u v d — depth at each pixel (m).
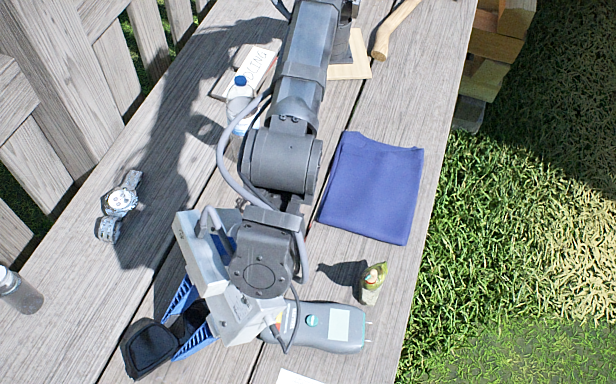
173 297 0.670
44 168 0.795
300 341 0.624
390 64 0.961
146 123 0.837
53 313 0.647
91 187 0.758
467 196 1.812
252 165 0.437
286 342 0.627
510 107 2.085
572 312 1.541
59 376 0.604
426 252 1.611
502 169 1.894
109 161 0.788
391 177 0.795
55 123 0.725
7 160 0.714
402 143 0.851
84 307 0.654
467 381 1.442
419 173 0.798
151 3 0.955
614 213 1.815
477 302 1.505
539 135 2.007
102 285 0.672
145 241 0.714
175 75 0.905
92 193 0.753
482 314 1.560
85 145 0.752
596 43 2.367
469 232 1.648
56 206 0.856
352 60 0.940
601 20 2.411
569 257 1.662
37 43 0.587
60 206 0.867
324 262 0.715
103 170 0.777
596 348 1.524
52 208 0.847
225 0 1.038
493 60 1.628
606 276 1.666
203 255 0.460
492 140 1.906
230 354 0.633
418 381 1.369
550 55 2.294
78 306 0.654
